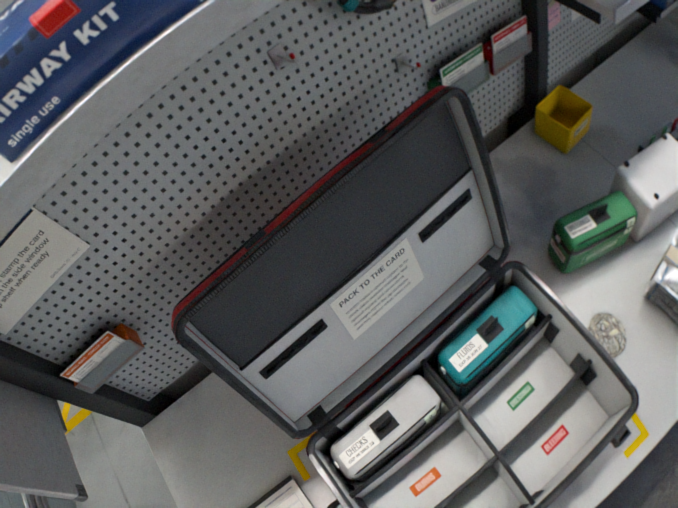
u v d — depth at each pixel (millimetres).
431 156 507
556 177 730
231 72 534
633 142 624
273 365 655
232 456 960
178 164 628
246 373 652
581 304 664
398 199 536
